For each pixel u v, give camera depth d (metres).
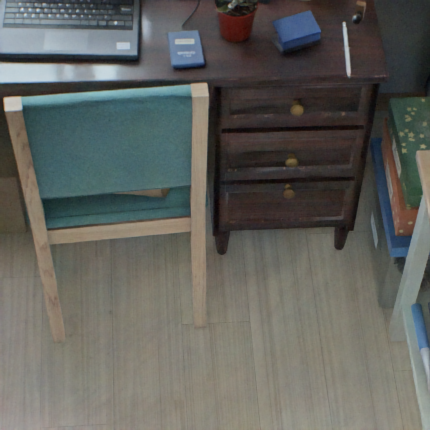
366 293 3.265
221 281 3.252
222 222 3.151
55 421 2.967
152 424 2.983
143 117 2.415
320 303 3.234
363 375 3.112
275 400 3.049
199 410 3.016
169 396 3.032
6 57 2.633
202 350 3.119
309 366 3.116
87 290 3.201
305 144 2.923
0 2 2.713
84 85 2.621
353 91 2.779
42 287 3.196
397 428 3.029
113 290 3.208
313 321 3.198
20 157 2.472
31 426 2.954
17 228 3.277
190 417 3.002
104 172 2.584
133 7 2.734
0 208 3.194
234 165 2.964
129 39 2.673
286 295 3.241
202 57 2.665
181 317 3.174
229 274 3.267
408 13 3.349
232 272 3.272
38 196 2.616
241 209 3.113
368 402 3.066
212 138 2.924
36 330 3.116
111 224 2.789
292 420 3.019
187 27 2.737
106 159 2.541
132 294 3.205
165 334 3.139
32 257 3.250
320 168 3.004
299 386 3.078
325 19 2.787
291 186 3.047
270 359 3.119
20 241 3.278
